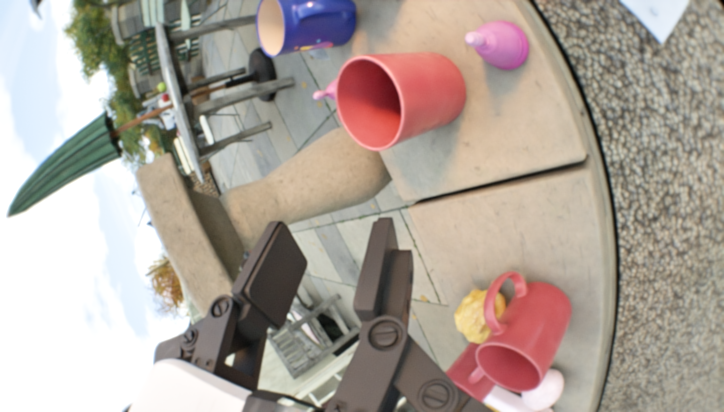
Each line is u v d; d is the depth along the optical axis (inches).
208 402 2.01
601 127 15.10
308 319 97.23
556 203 7.66
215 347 2.86
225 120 126.30
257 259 3.79
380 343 2.52
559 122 6.32
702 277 7.78
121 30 57.25
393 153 13.29
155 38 78.33
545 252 8.80
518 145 7.96
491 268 11.56
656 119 9.91
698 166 7.08
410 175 13.11
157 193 14.95
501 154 8.69
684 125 7.36
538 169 7.76
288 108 65.27
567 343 9.06
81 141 35.81
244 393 2.20
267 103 74.16
